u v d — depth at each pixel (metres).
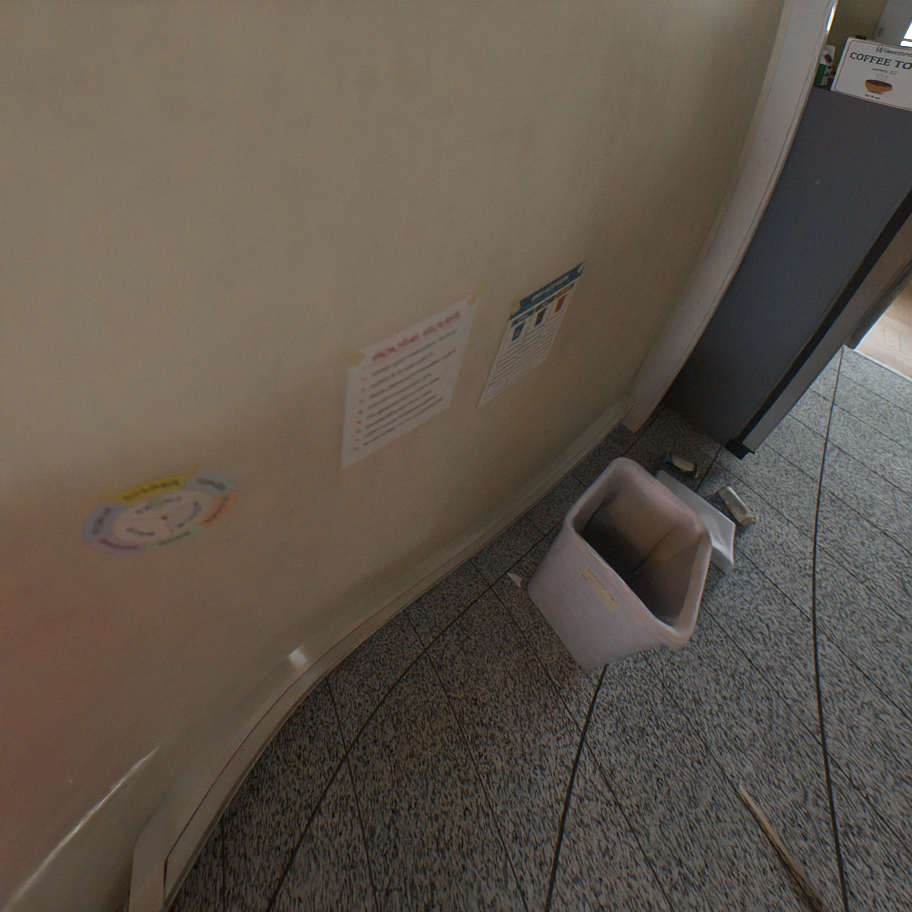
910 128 1.034
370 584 0.968
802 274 1.306
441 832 0.808
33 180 0.255
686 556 0.894
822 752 0.946
